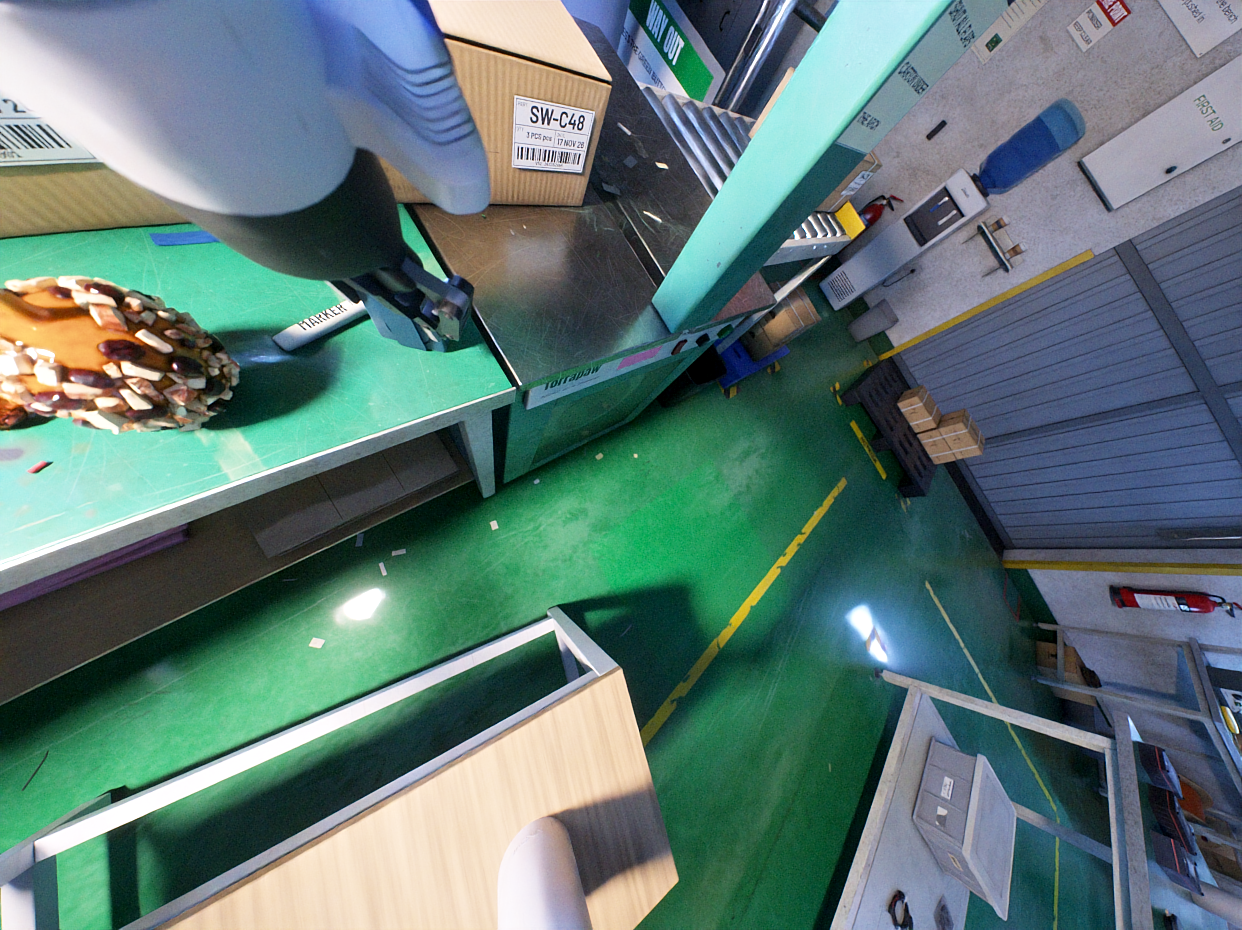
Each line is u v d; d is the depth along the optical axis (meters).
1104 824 2.297
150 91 0.058
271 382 0.222
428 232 0.312
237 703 0.650
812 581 1.549
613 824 0.400
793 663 1.350
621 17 0.963
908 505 2.228
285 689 0.687
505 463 0.700
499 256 0.341
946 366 2.623
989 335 2.341
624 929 0.373
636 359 0.493
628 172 0.497
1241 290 1.535
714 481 1.441
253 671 0.673
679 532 1.276
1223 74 1.187
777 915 1.020
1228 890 2.157
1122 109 1.452
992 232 1.914
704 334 0.576
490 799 0.354
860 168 0.755
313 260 0.114
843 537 1.767
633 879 0.392
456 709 0.810
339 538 0.659
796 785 1.190
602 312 0.385
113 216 0.200
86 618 0.486
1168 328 1.749
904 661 1.704
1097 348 1.988
